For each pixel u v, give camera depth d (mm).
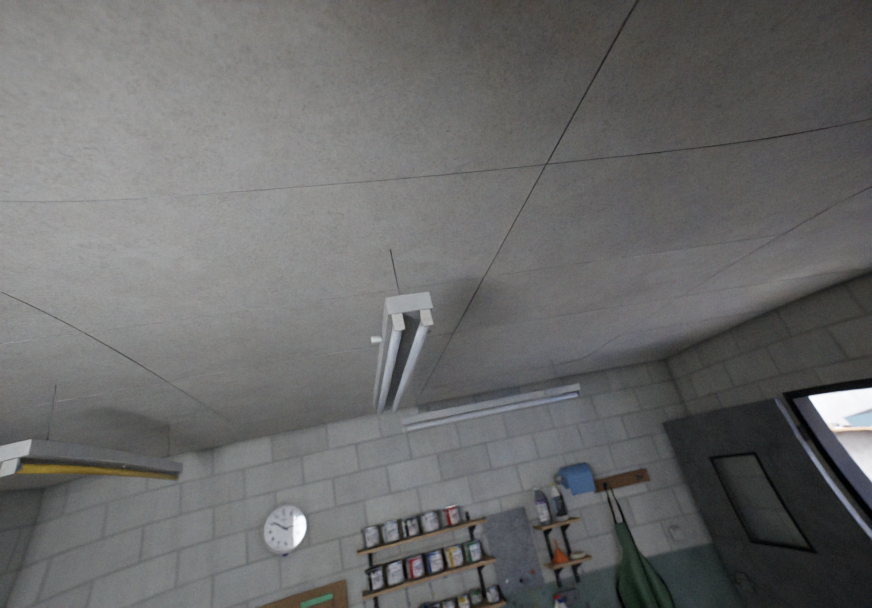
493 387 3857
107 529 3272
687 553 3719
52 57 673
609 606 3503
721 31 870
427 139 937
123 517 3301
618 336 3039
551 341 2783
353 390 2847
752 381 3489
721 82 990
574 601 3431
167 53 678
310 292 1463
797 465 3187
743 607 3653
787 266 2347
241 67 713
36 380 1646
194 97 745
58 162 821
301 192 1006
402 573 3224
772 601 3468
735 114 1101
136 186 895
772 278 2499
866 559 3033
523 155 1054
